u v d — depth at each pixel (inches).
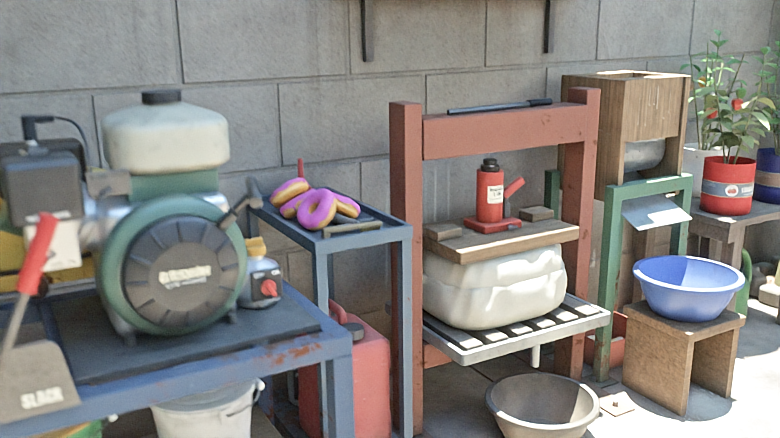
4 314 57.10
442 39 83.94
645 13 98.65
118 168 48.80
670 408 82.14
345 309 85.98
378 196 84.57
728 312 83.21
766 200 98.87
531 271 75.09
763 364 92.74
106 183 45.07
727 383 84.15
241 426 57.19
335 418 52.92
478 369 92.47
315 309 56.39
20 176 42.53
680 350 79.68
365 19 77.73
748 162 95.23
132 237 46.76
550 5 89.41
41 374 41.45
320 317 54.89
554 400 80.69
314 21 75.83
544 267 75.85
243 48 72.80
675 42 102.82
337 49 77.80
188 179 50.63
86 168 53.39
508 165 93.11
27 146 48.10
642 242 105.69
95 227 49.35
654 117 83.74
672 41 102.47
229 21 71.50
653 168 90.41
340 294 85.15
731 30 107.99
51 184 43.46
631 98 81.21
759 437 76.95
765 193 98.81
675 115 85.40
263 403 70.48
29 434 42.37
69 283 69.85
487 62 87.73
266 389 70.28
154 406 54.73
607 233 83.54
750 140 90.48
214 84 72.41
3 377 40.48
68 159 43.84
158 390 45.65
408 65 82.52
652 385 83.99
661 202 87.90
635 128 82.63
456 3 83.77
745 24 109.21
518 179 78.15
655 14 99.62
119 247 46.63
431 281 76.00
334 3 76.46
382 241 63.02
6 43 62.62
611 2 95.15
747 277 108.18
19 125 64.64
